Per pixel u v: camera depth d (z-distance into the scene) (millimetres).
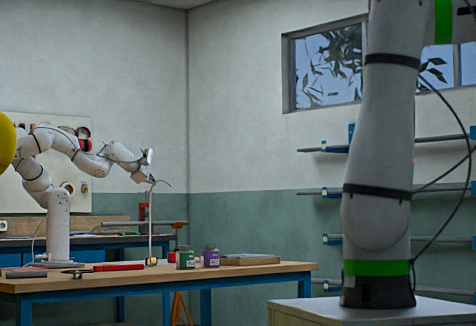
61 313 6168
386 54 1493
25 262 5259
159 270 3202
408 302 1645
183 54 7024
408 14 1491
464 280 4911
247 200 6412
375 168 1475
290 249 6037
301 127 5983
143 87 6743
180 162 6949
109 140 6510
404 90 1495
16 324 2702
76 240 5485
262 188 6284
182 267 3219
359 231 1484
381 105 1492
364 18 5647
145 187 6708
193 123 6960
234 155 6544
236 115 6538
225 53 6661
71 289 2804
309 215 5899
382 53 1496
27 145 3255
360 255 1653
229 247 6562
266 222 6240
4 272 3191
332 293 5712
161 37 6884
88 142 6274
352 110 5615
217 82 6730
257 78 6360
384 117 1487
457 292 4760
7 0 6009
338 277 5673
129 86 6655
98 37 6490
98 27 6495
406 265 1664
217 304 6657
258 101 6344
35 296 2718
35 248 5339
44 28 6191
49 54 6207
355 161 1501
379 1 1512
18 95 6029
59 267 3376
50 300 2752
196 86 6941
